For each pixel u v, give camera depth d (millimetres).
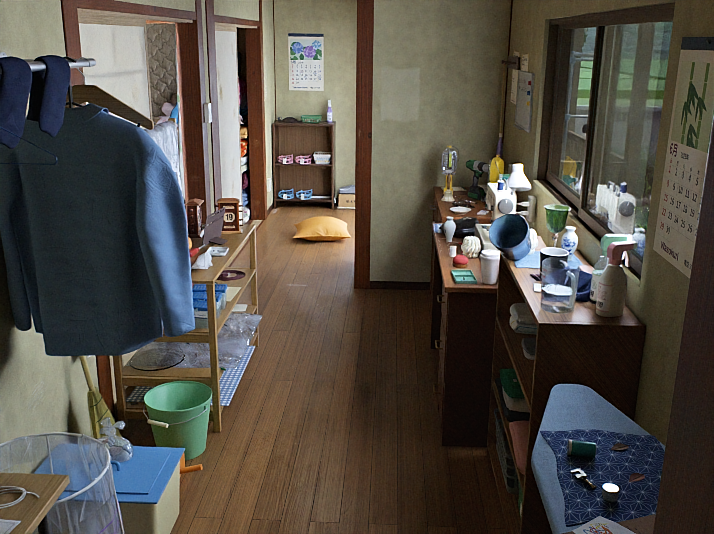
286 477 2954
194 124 4690
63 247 2252
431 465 3049
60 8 2681
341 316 4679
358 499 2817
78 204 2218
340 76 7522
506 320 2875
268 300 4950
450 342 3058
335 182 7817
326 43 7436
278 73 7541
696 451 538
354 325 4534
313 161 7662
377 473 2988
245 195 7033
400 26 4695
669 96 1962
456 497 2837
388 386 3740
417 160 4933
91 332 2325
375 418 3422
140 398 3372
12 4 2344
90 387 2817
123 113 2268
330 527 2654
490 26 4671
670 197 1917
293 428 3326
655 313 2028
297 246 6249
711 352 517
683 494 559
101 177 2185
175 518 2663
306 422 3379
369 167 4958
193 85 4621
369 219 5060
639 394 2140
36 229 2211
